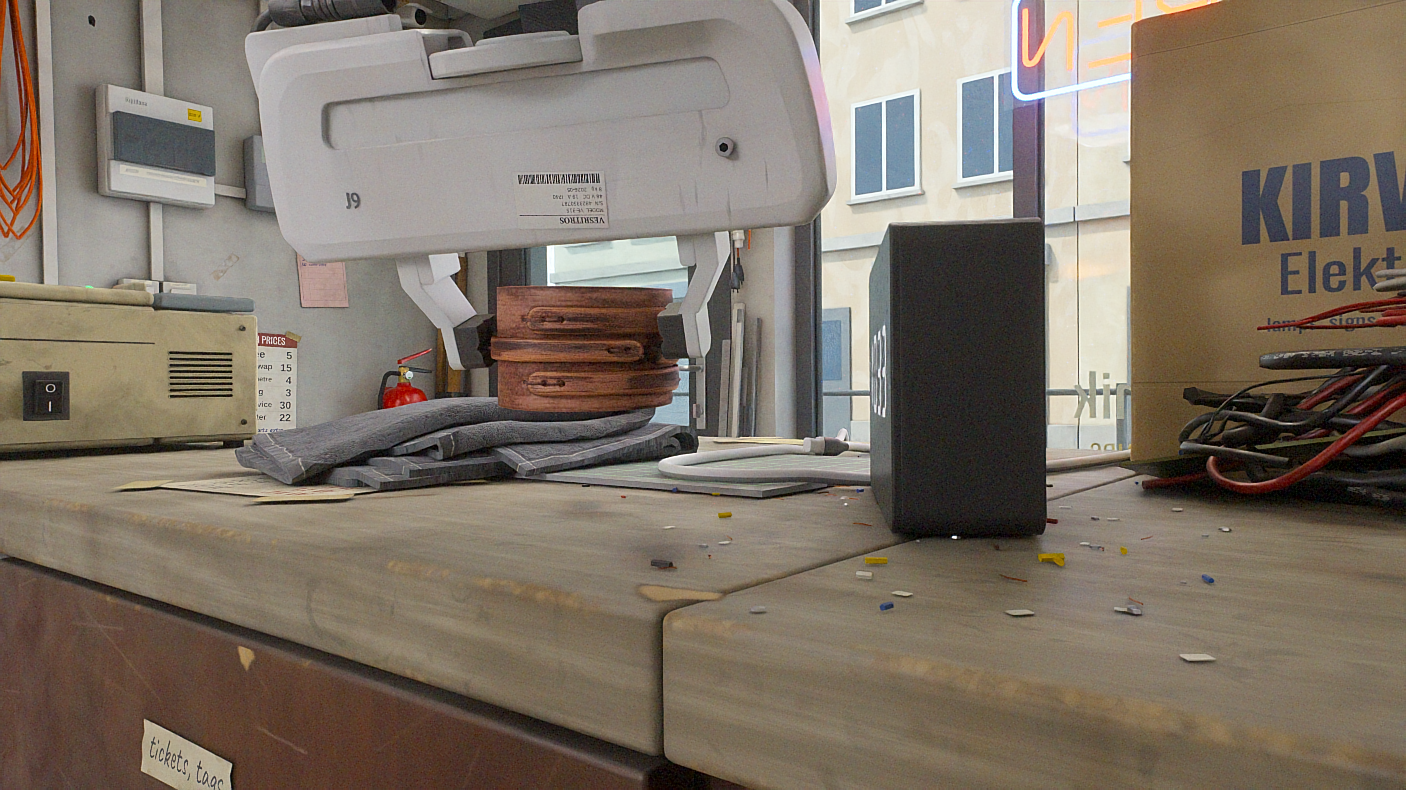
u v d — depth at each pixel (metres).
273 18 0.326
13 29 2.237
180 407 0.759
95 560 0.393
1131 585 0.219
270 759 0.303
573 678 0.213
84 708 0.404
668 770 0.207
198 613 0.355
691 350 0.332
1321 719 0.132
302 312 2.798
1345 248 0.439
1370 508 0.351
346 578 0.273
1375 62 0.433
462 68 0.291
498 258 3.054
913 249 0.280
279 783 0.300
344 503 0.393
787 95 0.281
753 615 0.192
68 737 0.415
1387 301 0.339
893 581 0.224
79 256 2.362
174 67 2.536
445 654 0.243
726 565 0.246
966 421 0.278
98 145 2.384
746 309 2.425
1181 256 0.479
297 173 0.329
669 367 0.354
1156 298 0.484
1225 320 0.467
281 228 0.339
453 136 0.315
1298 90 0.450
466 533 0.306
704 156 0.297
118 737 0.381
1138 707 0.138
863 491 0.406
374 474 0.443
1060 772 0.144
